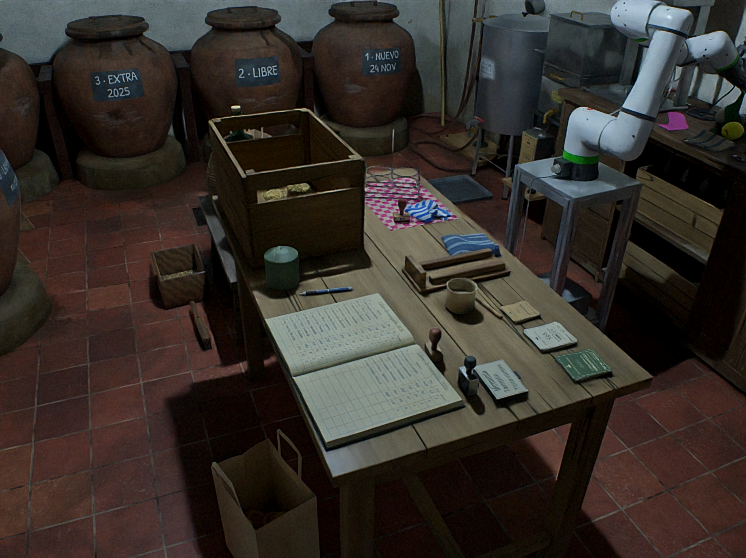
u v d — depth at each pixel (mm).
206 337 2640
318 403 1274
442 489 2063
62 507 1964
